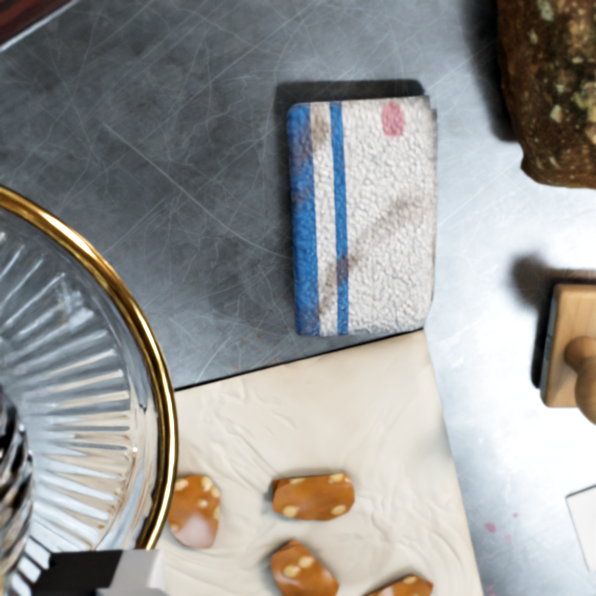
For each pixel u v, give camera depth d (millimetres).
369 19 496
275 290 541
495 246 539
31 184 514
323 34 497
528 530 600
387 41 500
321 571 592
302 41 498
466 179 526
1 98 499
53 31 489
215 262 534
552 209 534
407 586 600
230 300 541
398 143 497
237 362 553
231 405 560
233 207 524
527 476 587
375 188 504
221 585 600
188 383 556
